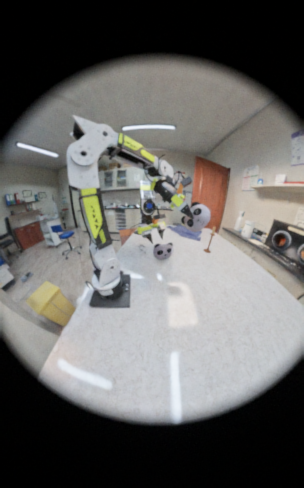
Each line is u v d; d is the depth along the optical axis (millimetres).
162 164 230
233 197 1233
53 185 1965
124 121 848
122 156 179
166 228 1023
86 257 1448
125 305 213
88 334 119
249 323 136
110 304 206
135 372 69
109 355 91
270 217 601
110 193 2548
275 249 384
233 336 120
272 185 421
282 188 352
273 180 466
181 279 346
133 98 407
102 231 165
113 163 1921
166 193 288
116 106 491
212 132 960
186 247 616
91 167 104
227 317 177
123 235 1482
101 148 97
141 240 680
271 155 368
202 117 675
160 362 93
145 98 427
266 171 516
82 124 52
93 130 69
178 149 1893
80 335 108
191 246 634
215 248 621
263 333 90
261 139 378
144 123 960
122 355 98
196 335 148
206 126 854
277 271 300
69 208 2687
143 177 2209
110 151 143
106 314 185
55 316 328
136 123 943
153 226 442
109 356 89
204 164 1153
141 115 755
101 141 90
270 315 124
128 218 2433
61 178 2082
